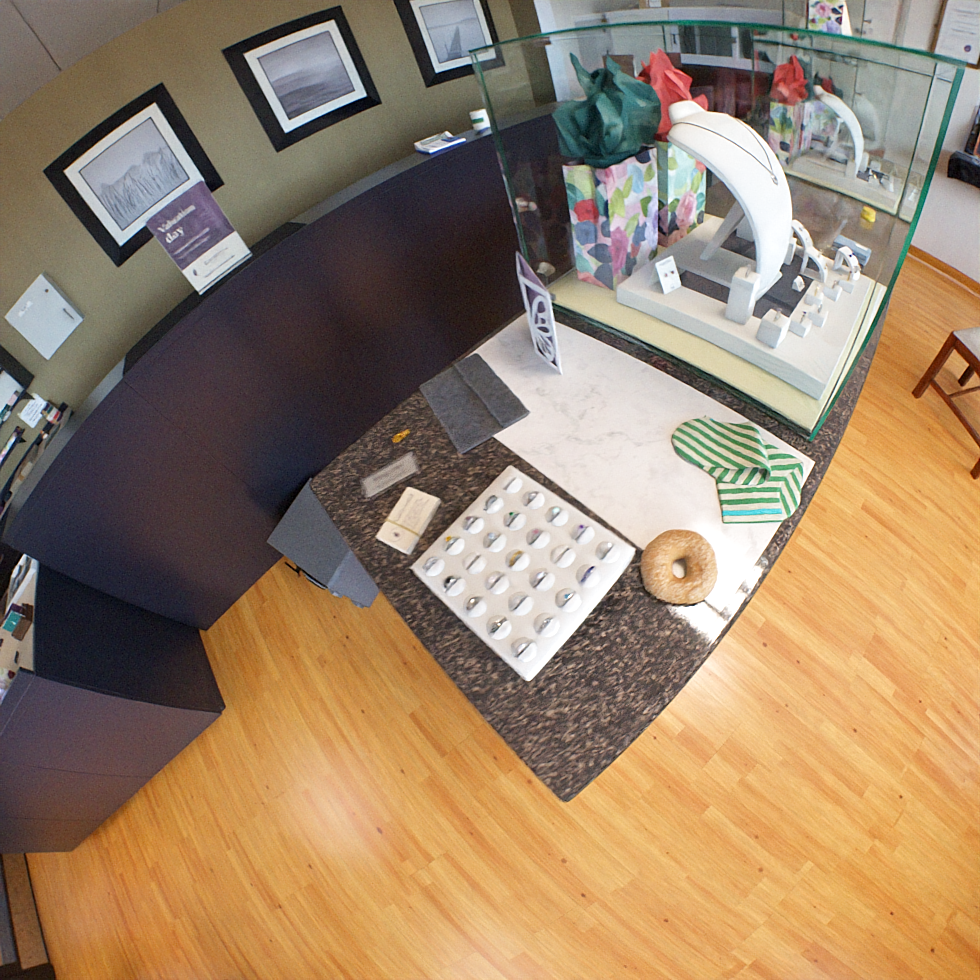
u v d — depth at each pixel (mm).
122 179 1249
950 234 1284
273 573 1704
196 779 1232
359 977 692
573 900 782
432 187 1180
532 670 376
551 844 905
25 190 877
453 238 1369
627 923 693
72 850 964
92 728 850
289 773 1196
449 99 2134
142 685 1035
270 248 993
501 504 482
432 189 1185
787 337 474
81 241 1296
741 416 483
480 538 469
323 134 1853
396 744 1190
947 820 442
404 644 1380
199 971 664
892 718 737
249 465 1367
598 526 437
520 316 714
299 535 1396
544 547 442
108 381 937
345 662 1395
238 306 1025
